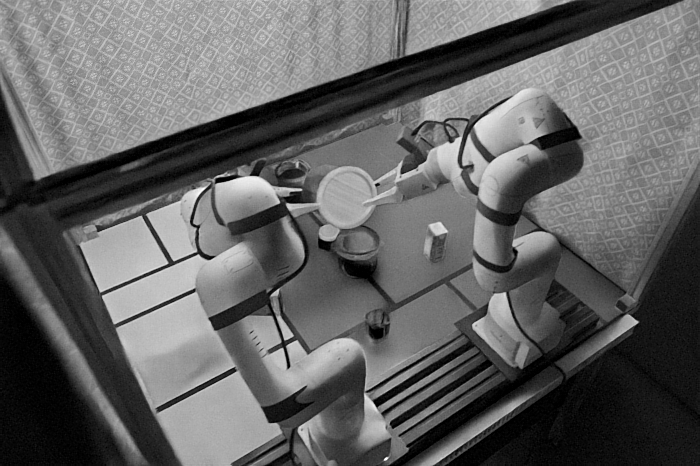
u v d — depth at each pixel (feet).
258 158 1.440
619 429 6.110
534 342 3.562
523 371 3.751
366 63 5.640
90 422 4.200
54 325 1.826
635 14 1.998
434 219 5.067
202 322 4.280
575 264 4.643
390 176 4.143
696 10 3.210
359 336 4.162
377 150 5.843
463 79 1.696
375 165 5.659
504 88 4.771
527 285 3.468
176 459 2.045
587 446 5.980
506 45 1.714
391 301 4.395
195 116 4.922
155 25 4.319
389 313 4.311
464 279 4.546
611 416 6.220
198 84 4.823
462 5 4.794
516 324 3.565
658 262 3.950
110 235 4.990
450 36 5.035
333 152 5.831
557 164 2.864
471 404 3.638
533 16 1.818
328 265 4.683
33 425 2.375
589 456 5.902
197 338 4.174
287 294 4.465
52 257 1.305
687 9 3.245
